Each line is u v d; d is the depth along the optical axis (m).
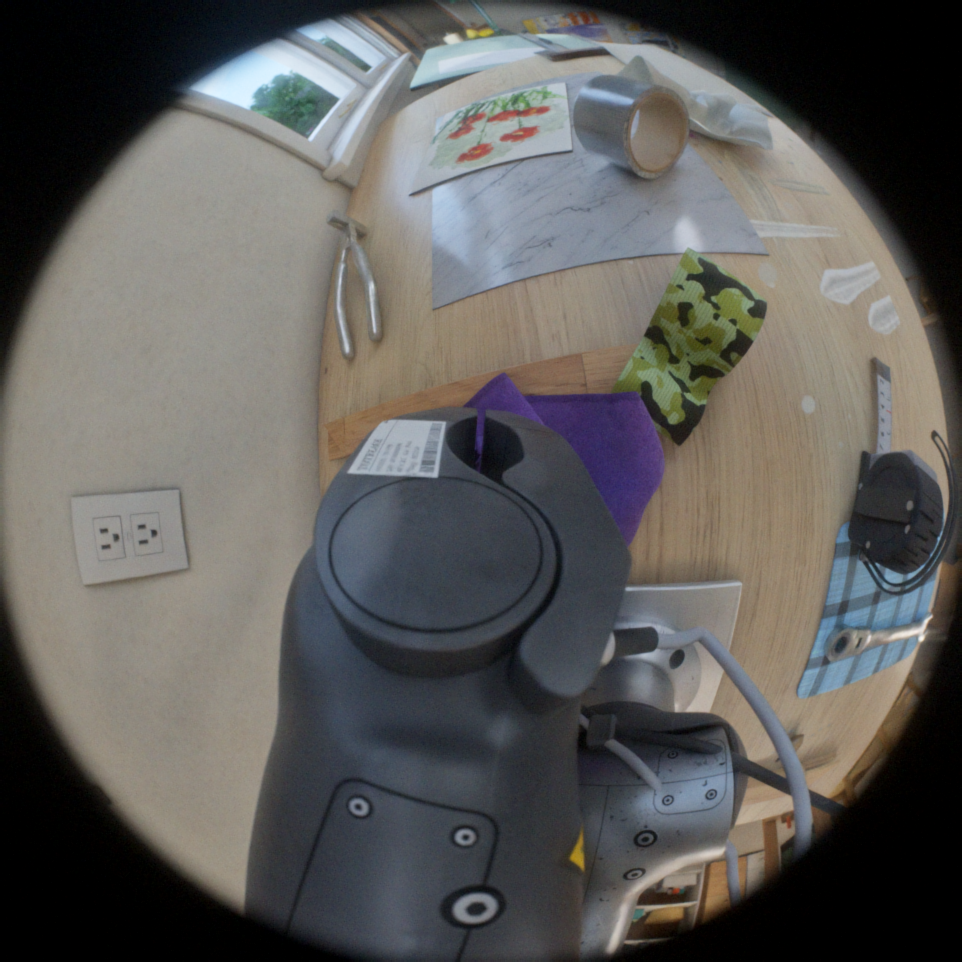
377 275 0.263
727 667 0.051
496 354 0.204
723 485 0.138
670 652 0.133
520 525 0.054
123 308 0.089
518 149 0.170
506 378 0.166
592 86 0.055
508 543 0.050
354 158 0.276
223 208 0.142
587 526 0.055
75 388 0.063
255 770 0.156
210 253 0.154
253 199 0.171
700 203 0.111
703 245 0.121
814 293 0.081
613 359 0.149
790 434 0.112
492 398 0.170
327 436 0.301
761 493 0.125
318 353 0.309
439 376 0.227
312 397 0.306
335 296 0.263
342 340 0.267
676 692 0.124
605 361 0.152
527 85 0.144
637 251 0.146
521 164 0.175
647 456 0.133
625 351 0.146
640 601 0.156
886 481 0.052
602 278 0.162
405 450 0.074
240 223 0.171
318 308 0.301
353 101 0.215
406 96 0.347
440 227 0.221
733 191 0.092
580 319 0.173
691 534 0.149
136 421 0.128
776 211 0.075
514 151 0.172
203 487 0.192
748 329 0.085
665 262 0.139
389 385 0.254
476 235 0.204
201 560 0.183
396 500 0.057
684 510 0.151
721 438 0.137
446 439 0.089
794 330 0.099
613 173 0.139
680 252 0.131
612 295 0.161
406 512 0.054
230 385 0.213
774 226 0.083
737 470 0.133
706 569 0.144
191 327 0.163
